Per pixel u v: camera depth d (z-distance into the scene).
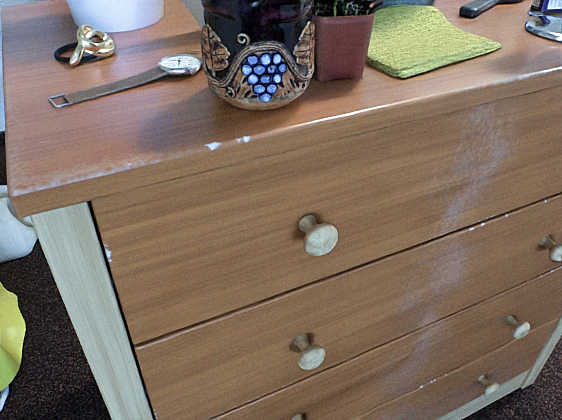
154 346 0.451
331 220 0.461
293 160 0.398
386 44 0.490
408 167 0.468
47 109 0.384
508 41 0.526
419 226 0.532
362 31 0.406
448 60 0.462
